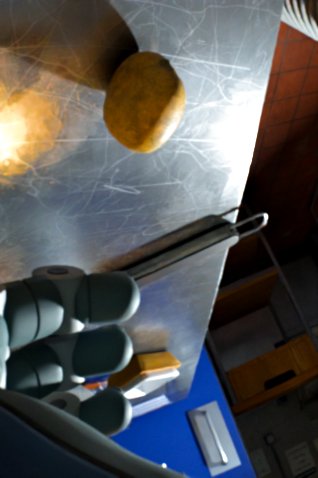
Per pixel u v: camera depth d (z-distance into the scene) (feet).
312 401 8.766
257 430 9.470
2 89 0.638
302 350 5.739
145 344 2.138
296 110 5.708
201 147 0.972
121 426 0.618
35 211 0.934
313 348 5.732
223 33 0.713
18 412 0.187
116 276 0.585
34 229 0.988
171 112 0.631
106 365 0.615
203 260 1.517
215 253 1.506
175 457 4.521
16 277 1.135
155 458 4.516
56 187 0.896
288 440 9.301
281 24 4.273
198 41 0.710
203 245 1.315
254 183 6.974
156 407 4.345
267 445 9.215
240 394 5.586
